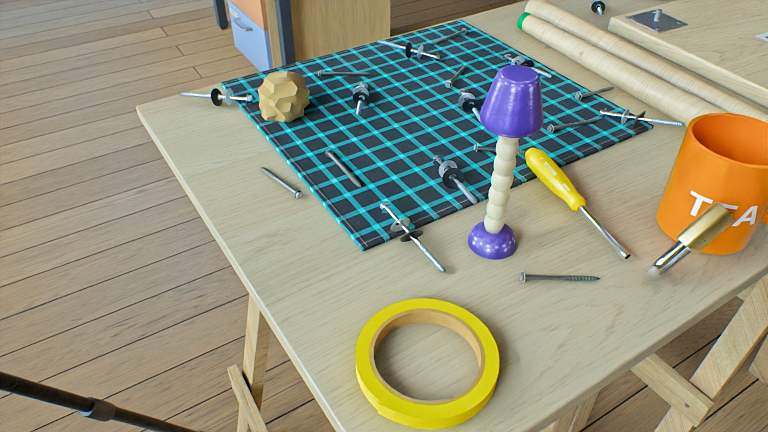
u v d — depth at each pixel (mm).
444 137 646
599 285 484
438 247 518
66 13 2807
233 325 1379
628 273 494
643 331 448
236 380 998
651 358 1035
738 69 734
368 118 676
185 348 1329
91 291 1459
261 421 940
